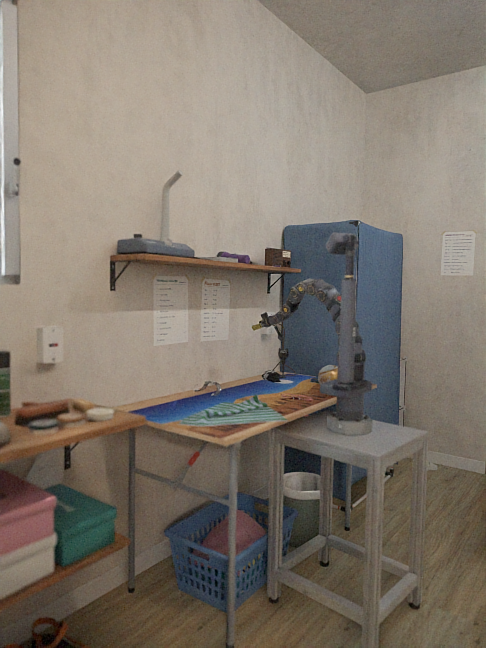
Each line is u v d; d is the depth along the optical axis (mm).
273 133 2684
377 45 2936
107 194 1820
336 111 3274
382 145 3589
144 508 2050
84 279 1758
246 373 2591
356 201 3602
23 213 1563
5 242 1523
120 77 1841
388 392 3003
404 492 2921
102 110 1784
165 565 2097
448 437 3385
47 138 1617
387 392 2989
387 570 1902
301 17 2653
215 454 2414
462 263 3289
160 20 1987
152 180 1995
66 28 1652
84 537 1424
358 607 1624
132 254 1765
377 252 2760
